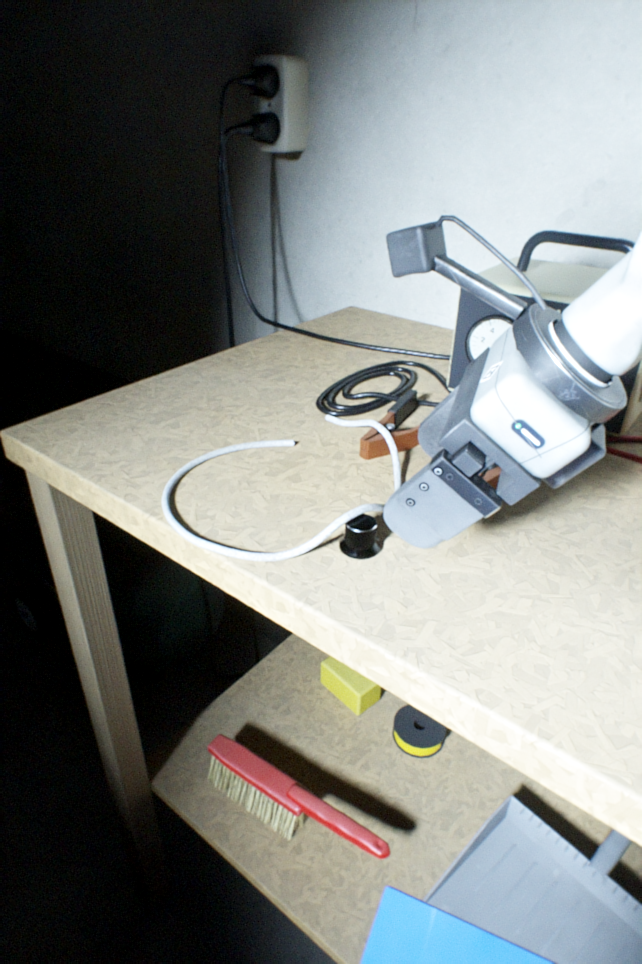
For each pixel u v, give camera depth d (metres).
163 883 1.010
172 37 0.980
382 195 0.863
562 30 0.659
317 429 0.603
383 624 0.381
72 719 1.311
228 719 0.985
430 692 0.350
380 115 0.819
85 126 1.190
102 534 1.157
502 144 0.740
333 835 0.833
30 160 1.345
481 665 0.355
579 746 0.311
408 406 0.623
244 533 0.459
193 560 0.458
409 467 0.543
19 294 1.607
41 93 1.233
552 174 0.719
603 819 0.307
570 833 0.839
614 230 0.702
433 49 0.746
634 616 0.390
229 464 0.544
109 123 1.146
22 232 1.480
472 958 0.266
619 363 0.300
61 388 1.665
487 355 0.375
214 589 1.281
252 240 1.042
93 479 0.520
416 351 0.773
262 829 0.838
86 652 0.716
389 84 0.796
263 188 0.985
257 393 0.674
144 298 1.287
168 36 0.984
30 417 1.858
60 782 1.192
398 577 0.419
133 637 1.205
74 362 1.568
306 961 0.951
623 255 0.707
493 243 0.793
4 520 1.916
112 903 1.015
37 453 0.558
